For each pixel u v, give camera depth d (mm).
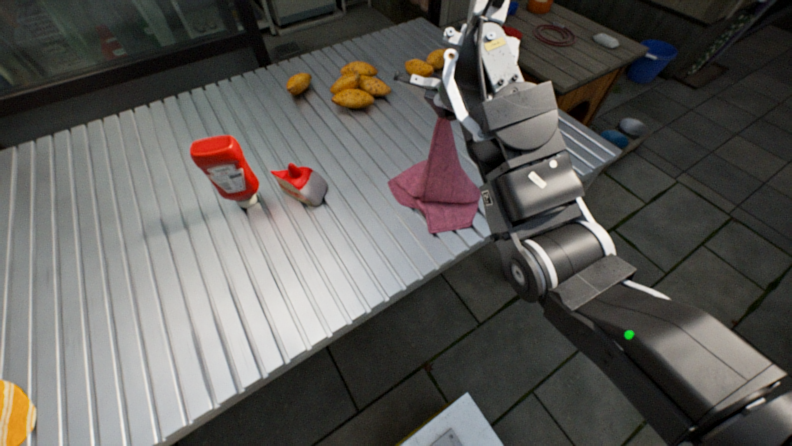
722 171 1841
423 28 1150
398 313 1379
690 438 188
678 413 186
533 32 1481
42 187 730
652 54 2153
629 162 1884
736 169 1850
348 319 567
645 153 1926
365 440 1124
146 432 464
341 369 1253
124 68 1042
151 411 479
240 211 689
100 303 574
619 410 1171
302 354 536
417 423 1151
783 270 1487
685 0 2082
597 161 769
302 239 662
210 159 566
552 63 1344
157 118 868
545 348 1294
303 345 531
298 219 676
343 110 885
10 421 467
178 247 639
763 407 164
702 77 2370
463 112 289
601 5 2505
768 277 1468
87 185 733
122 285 593
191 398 488
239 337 539
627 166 1866
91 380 509
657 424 202
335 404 1186
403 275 602
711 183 1790
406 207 693
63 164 771
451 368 1254
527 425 1146
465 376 1237
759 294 1421
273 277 602
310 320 555
